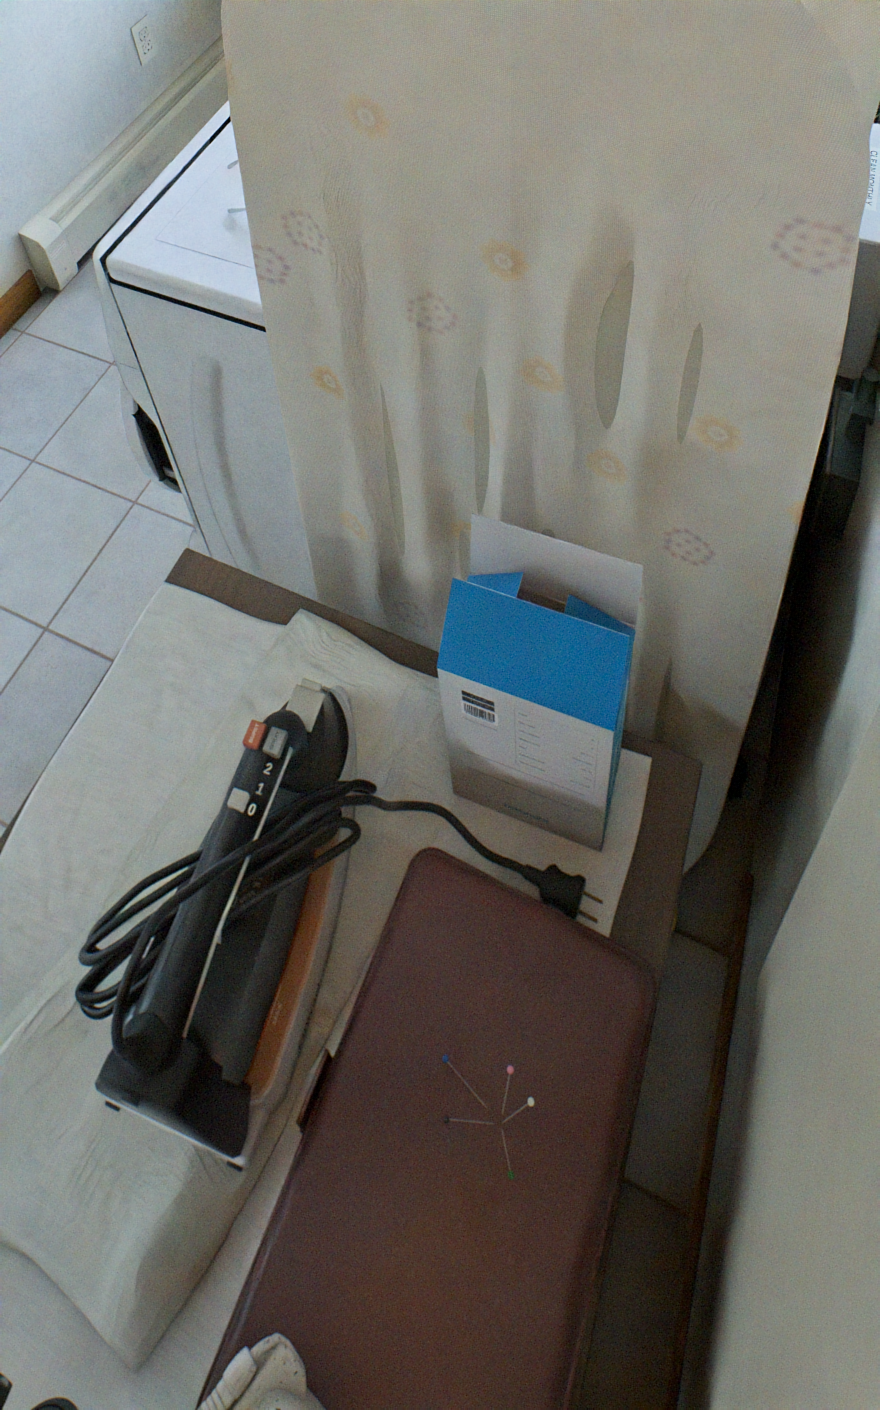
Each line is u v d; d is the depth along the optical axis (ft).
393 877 2.650
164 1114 2.042
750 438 2.436
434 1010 2.173
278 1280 1.881
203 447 4.085
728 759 3.226
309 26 2.317
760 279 2.178
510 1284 1.858
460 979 2.212
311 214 2.656
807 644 4.141
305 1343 1.819
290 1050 2.315
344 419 3.086
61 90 7.600
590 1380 3.495
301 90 2.433
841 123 1.907
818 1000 1.552
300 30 2.335
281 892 2.417
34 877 2.705
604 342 2.487
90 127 7.980
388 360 2.867
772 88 1.926
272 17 2.349
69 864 2.725
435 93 2.274
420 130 2.352
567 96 2.133
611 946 2.250
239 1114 2.176
